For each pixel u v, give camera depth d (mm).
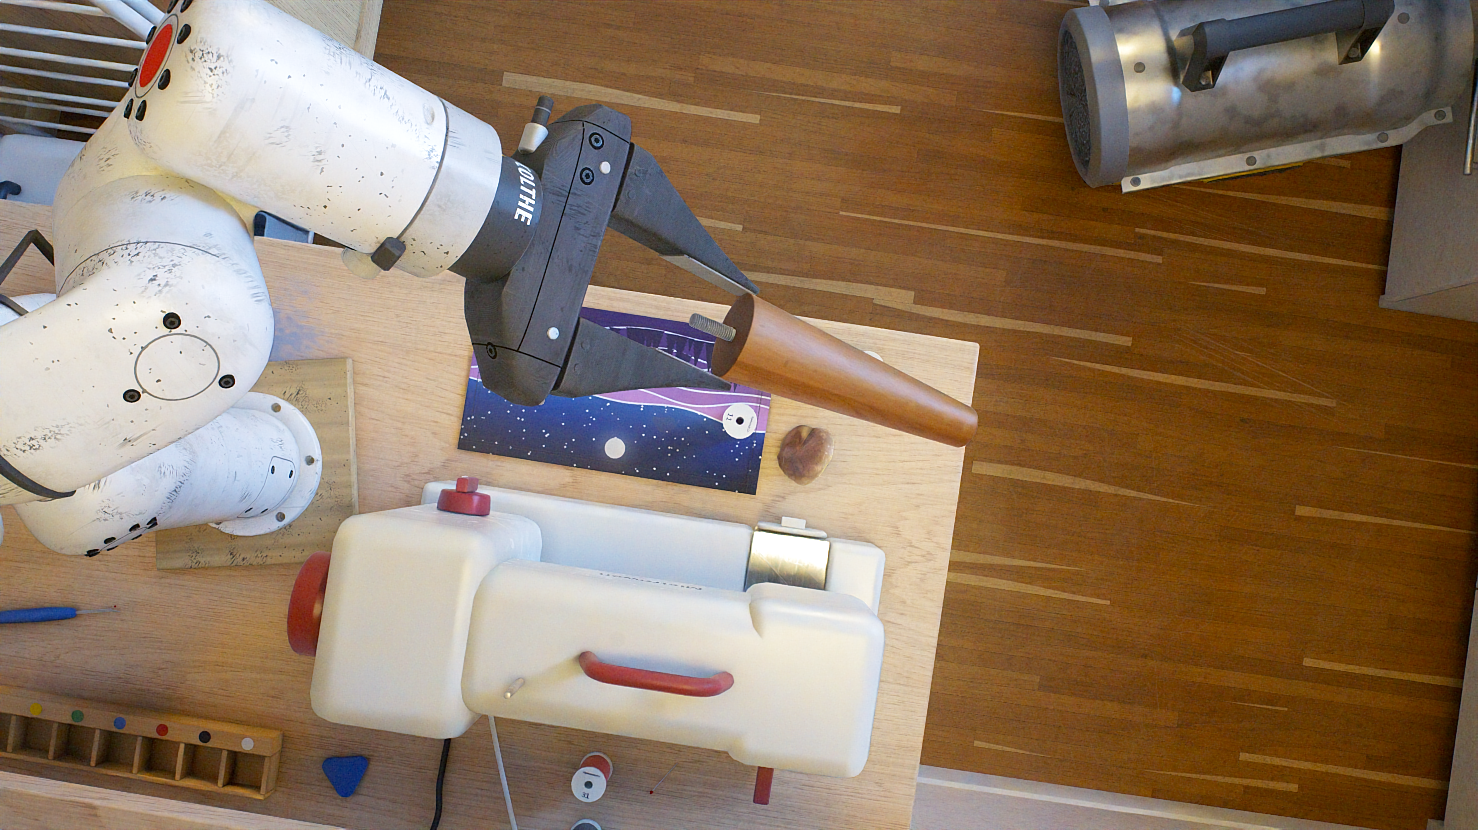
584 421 1043
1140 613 1778
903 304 1794
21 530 1043
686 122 1803
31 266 1051
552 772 1036
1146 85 1477
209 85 419
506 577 764
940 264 1796
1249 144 1538
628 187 578
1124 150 1518
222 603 1041
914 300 1794
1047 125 1804
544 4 1810
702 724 755
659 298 1051
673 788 1035
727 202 1799
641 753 1037
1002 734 1771
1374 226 1799
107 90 1639
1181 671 1775
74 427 418
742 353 626
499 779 1036
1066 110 1691
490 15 1809
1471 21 1437
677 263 629
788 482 1045
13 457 416
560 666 755
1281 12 1372
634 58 1807
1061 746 1771
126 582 1041
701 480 1042
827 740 754
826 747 754
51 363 403
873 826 1035
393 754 1036
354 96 455
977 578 1779
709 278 642
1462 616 1778
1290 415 1789
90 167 461
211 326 422
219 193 474
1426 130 1689
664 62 1807
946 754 1770
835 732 754
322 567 790
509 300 531
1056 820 1599
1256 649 1776
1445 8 1440
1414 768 1770
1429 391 1790
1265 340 1793
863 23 1809
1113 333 1793
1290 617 1778
